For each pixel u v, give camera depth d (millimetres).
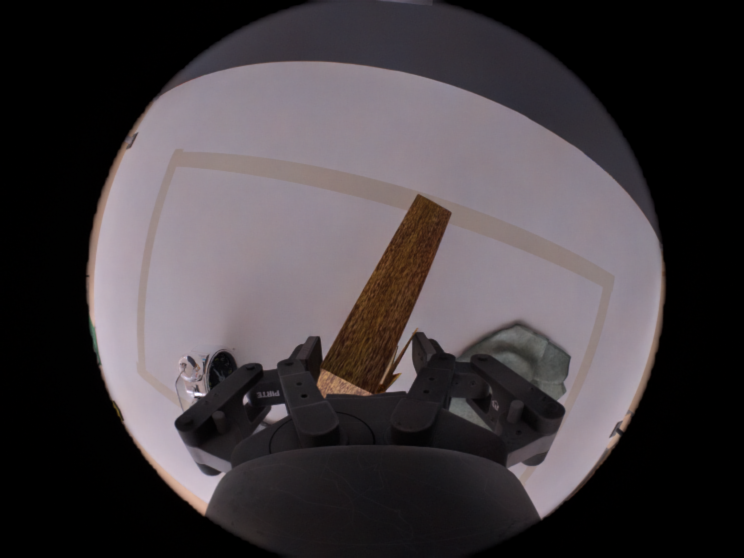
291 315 420
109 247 430
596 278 403
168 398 438
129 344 437
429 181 406
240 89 405
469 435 65
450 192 406
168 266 424
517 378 91
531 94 319
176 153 414
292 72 402
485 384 109
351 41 323
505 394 85
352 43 329
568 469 423
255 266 419
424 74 386
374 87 400
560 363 401
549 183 399
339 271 416
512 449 61
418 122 402
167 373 435
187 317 427
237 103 407
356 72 399
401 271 193
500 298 411
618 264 400
